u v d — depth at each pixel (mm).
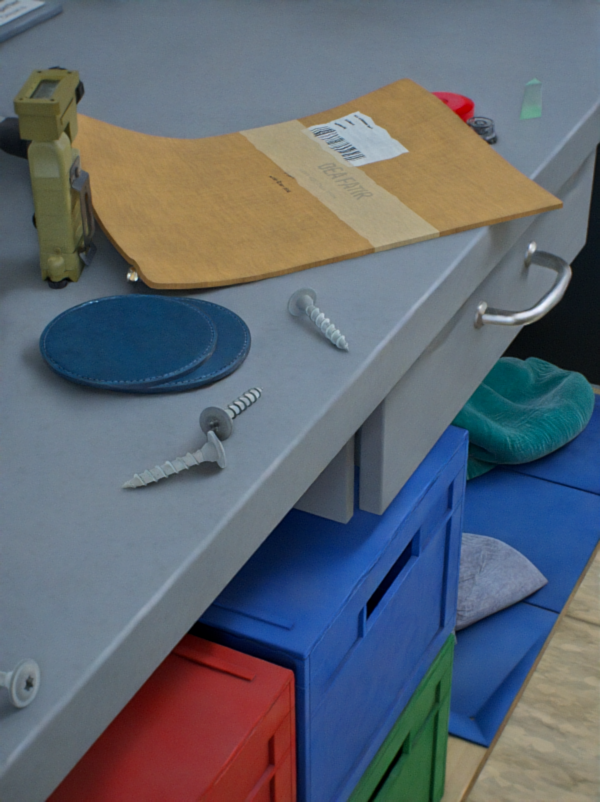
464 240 923
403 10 1306
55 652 607
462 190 976
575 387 1944
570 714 1775
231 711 918
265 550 1052
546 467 1896
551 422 1884
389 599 1103
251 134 1059
